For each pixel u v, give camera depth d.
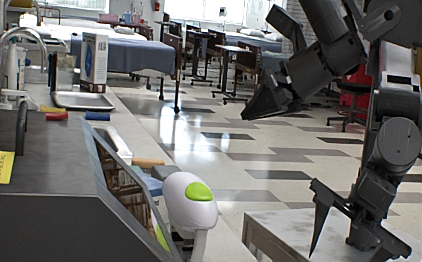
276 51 11.239
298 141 7.475
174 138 6.892
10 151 0.740
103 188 0.675
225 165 6.013
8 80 2.573
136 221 0.695
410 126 0.903
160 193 1.379
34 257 0.612
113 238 0.629
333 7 0.895
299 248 1.329
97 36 2.944
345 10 0.898
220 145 6.812
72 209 0.614
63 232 0.615
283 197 5.218
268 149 6.884
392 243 0.956
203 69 13.796
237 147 6.810
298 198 5.239
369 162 0.981
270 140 7.353
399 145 0.900
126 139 2.155
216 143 6.884
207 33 11.083
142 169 1.771
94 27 11.745
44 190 0.617
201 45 12.332
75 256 0.623
